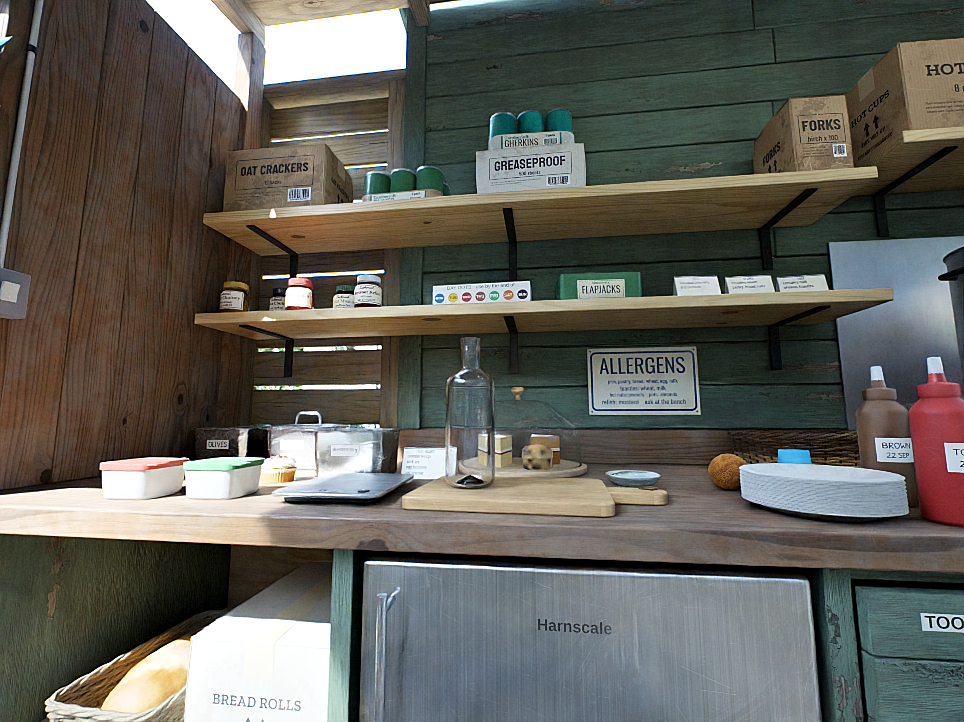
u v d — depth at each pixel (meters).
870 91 1.066
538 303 1.001
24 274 0.738
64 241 0.849
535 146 1.090
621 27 1.333
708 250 1.214
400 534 0.536
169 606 1.014
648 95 1.294
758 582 0.495
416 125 1.373
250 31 1.414
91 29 0.906
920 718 0.451
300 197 1.157
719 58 1.280
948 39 0.976
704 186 0.983
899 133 0.989
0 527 0.613
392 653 0.539
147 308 1.029
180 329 1.123
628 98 1.302
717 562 0.485
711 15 1.299
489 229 1.199
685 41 1.301
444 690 0.525
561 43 1.354
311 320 1.083
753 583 0.495
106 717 0.638
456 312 1.025
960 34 1.194
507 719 0.512
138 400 1.001
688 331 1.194
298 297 1.126
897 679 0.458
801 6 1.266
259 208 1.168
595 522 0.522
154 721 0.650
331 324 1.131
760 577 0.497
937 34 1.202
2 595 0.699
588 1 1.361
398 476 0.791
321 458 0.873
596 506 0.548
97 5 0.919
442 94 1.388
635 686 0.498
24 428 0.777
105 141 0.934
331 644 0.560
